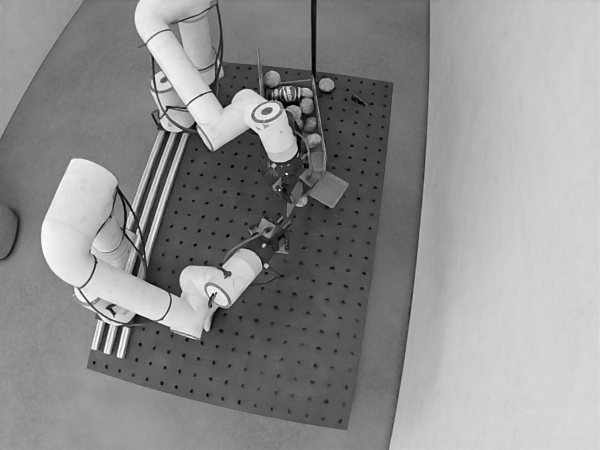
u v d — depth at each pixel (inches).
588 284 22.10
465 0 65.01
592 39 23.27
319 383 49.01
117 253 44.56
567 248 25.66
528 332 29.44
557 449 20.64
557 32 28.97
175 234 55.98
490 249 42.04
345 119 62.18
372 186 58.15
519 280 33.22
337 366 49.71
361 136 61.07
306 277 53.72
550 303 26.81
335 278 53.62
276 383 49.06
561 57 28.36
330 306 52.36
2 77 92.26
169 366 49.75
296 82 60.36
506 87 42.26
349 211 56.86
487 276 41.55
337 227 56.06
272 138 40.23
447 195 65.90
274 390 48.75
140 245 55.47
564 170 27.43
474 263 46.71
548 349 25.58
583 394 19.78
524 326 30.41
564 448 19.94
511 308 33.79
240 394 48.58
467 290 47.52
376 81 64.86
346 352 50.30
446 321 53.93
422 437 51.82
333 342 50.76
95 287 32.34
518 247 34.65
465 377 41.63
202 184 58.60
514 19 39.84
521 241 34.18
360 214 56.69
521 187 35.79
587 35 23.94
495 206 42.44
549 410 23.12
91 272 31.70
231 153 60.31
